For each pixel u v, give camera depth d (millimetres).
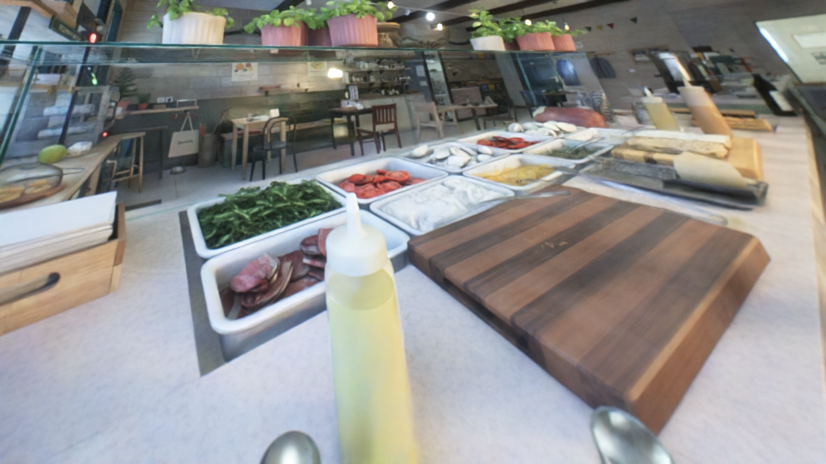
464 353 281
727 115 1399
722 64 3974
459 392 247
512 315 291
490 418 227
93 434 232
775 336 281
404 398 206
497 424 223
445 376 261
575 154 934
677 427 215
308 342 303
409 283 382
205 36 674
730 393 235
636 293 311
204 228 559
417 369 269
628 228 436
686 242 394
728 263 348
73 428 237
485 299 316
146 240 533
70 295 375
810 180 638
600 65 6266
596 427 183
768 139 964
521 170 840
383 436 191
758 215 499
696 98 1084
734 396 233
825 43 6280
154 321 343
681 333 263
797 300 321
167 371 280
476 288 331
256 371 275
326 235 487
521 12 6562
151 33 4058
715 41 5031
